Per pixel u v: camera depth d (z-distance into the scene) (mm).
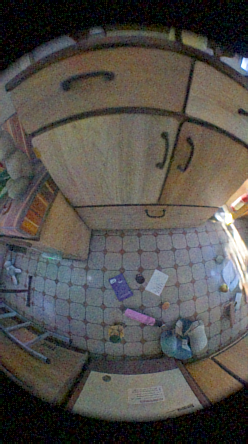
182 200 429
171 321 433
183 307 473
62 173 280
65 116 132
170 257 646
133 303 504
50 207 311
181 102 116
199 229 749
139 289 549
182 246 683
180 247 679
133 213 523
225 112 100
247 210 613
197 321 403
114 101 124
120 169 294
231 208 752
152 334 395
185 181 331
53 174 275
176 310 468
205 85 65
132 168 292
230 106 81
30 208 218
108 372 173
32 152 302
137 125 177
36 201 240
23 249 375
